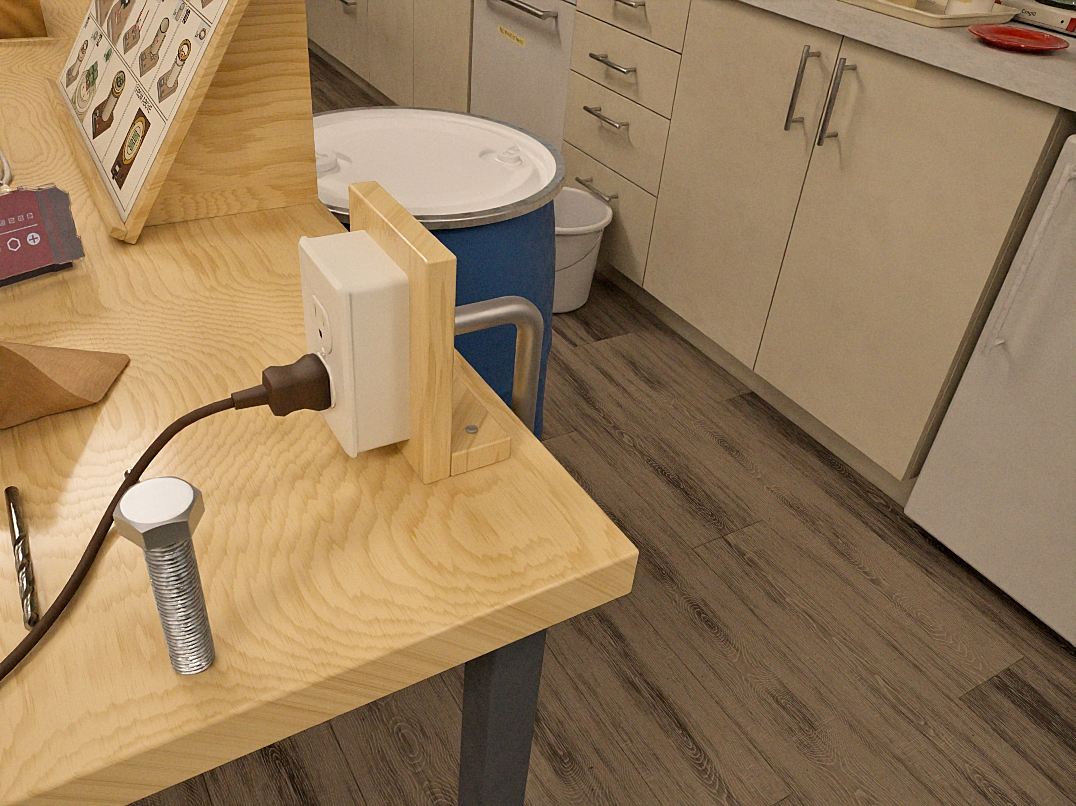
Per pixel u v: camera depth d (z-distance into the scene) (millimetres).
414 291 462
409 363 496
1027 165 1411
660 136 2175
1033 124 1387
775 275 1951
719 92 1963
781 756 1365
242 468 526
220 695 399
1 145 904
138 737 379
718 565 1694
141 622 428
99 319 648
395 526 496
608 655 1497
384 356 484
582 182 2445
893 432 1774
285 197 830
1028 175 1413
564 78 2485
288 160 812
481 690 588
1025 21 1638
